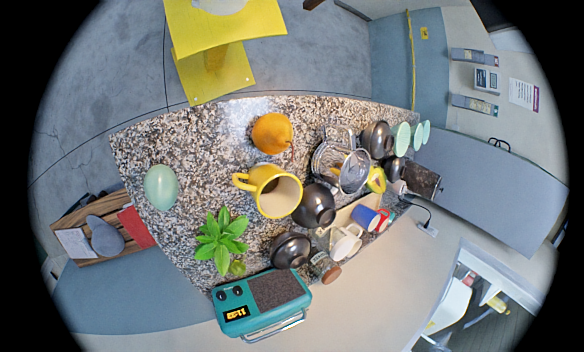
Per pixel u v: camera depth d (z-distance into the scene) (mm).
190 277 295
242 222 275
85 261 255
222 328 230
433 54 713
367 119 402
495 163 325
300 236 351
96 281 248
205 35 234
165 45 466
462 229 544
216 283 347
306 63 1008
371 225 520
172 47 501
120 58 313
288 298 323
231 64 754
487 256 352
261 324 270
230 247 258
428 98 968
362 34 1094
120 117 490
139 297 310
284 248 322
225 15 226
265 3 250
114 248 349
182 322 292
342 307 379
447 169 577
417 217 707
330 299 410
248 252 363
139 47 363
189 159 218
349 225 524
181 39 207
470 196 477
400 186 542
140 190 181
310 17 809
